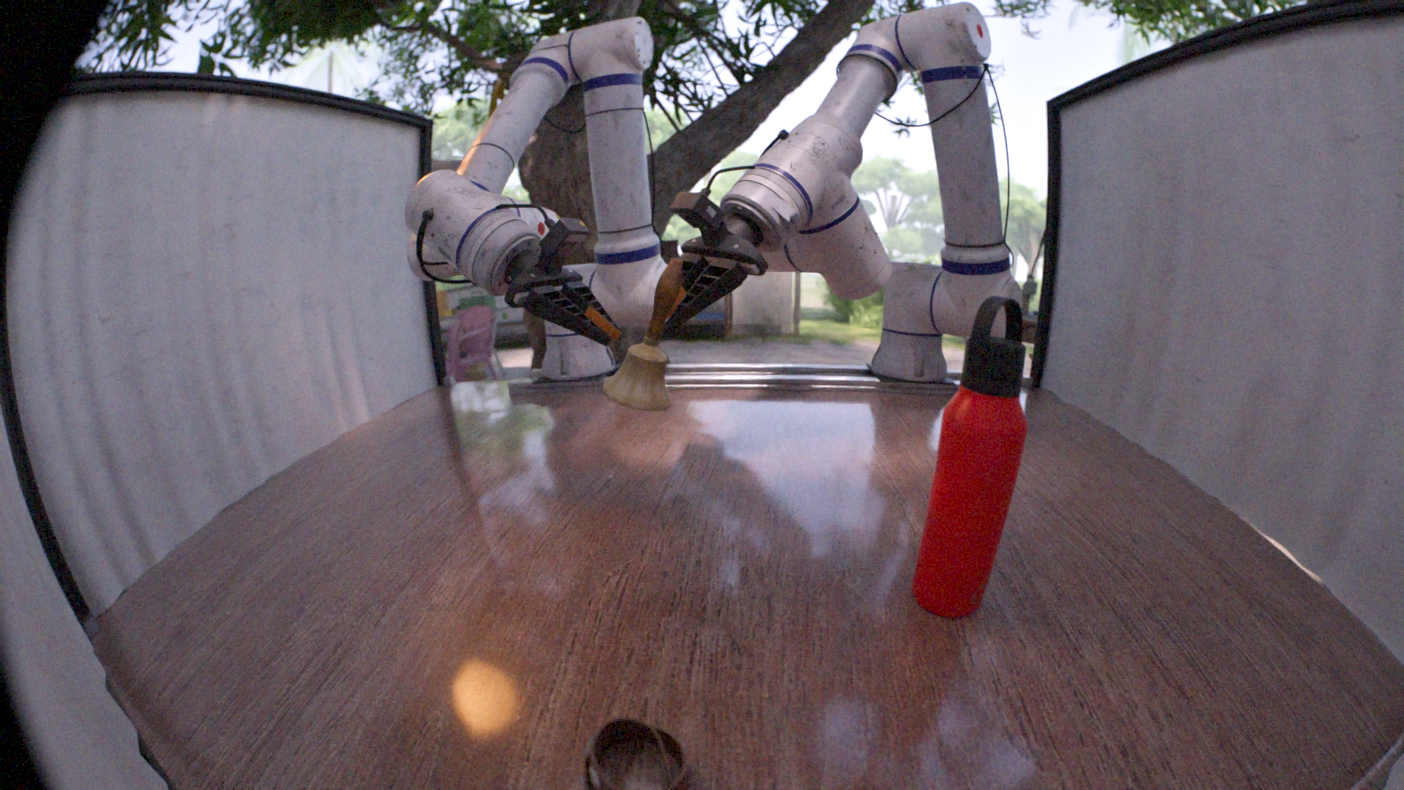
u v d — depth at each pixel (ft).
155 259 0.710
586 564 1.520
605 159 2.660
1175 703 0.843
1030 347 22.259
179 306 1.001
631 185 2.831
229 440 1.564
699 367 3.970
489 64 10.414
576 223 1.442
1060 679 1.020
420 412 3.197
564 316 1.458
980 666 1.105
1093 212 2.909
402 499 1.853
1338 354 1.003
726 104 7.603
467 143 55.282
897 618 1.307
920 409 3.230
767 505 1.943
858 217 1.767
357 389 2.877
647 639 1.213
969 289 2.897
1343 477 0.999
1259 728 0.650
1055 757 0.801
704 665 1.137
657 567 1.529
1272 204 1.208
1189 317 2.071
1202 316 1.967
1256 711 0.704
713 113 7.742
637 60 2.279
